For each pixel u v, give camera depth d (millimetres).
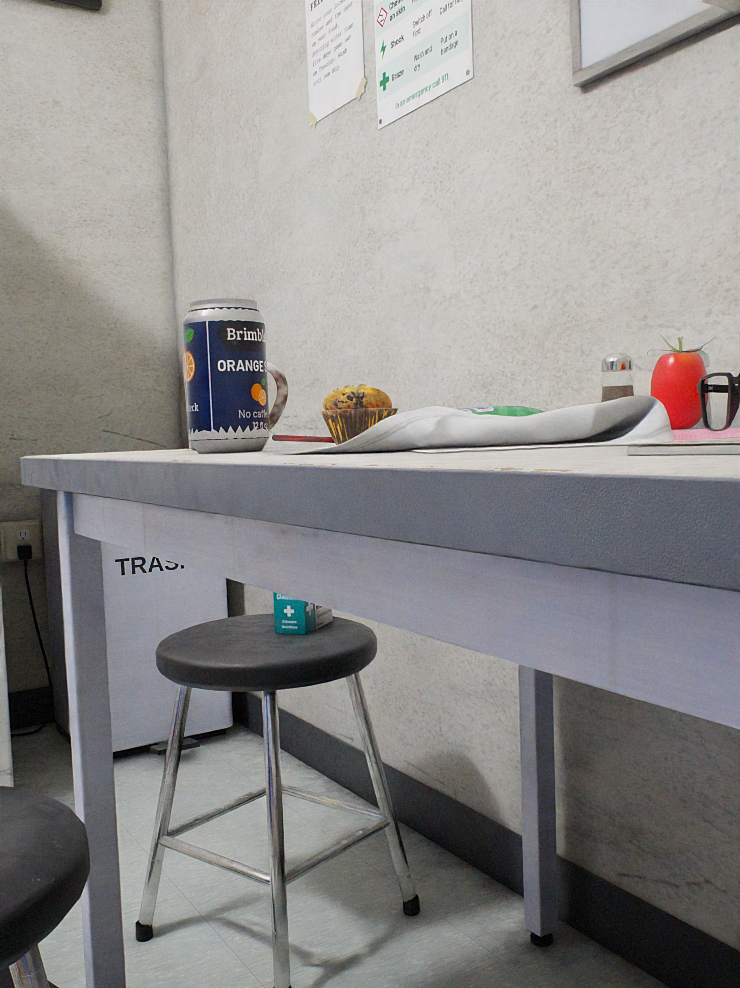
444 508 347
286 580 548
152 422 2627
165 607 2213
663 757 1229
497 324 1455
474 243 1490
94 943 998
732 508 240
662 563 260
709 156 1105
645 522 265
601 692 1318
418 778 1737
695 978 1202
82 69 2486
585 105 1267
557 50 1305
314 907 1484
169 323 2641
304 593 529
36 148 2433
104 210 2532
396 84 1640
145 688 2196
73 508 963
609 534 277
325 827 1783
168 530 718
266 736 1270
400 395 1701
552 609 354
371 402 903
